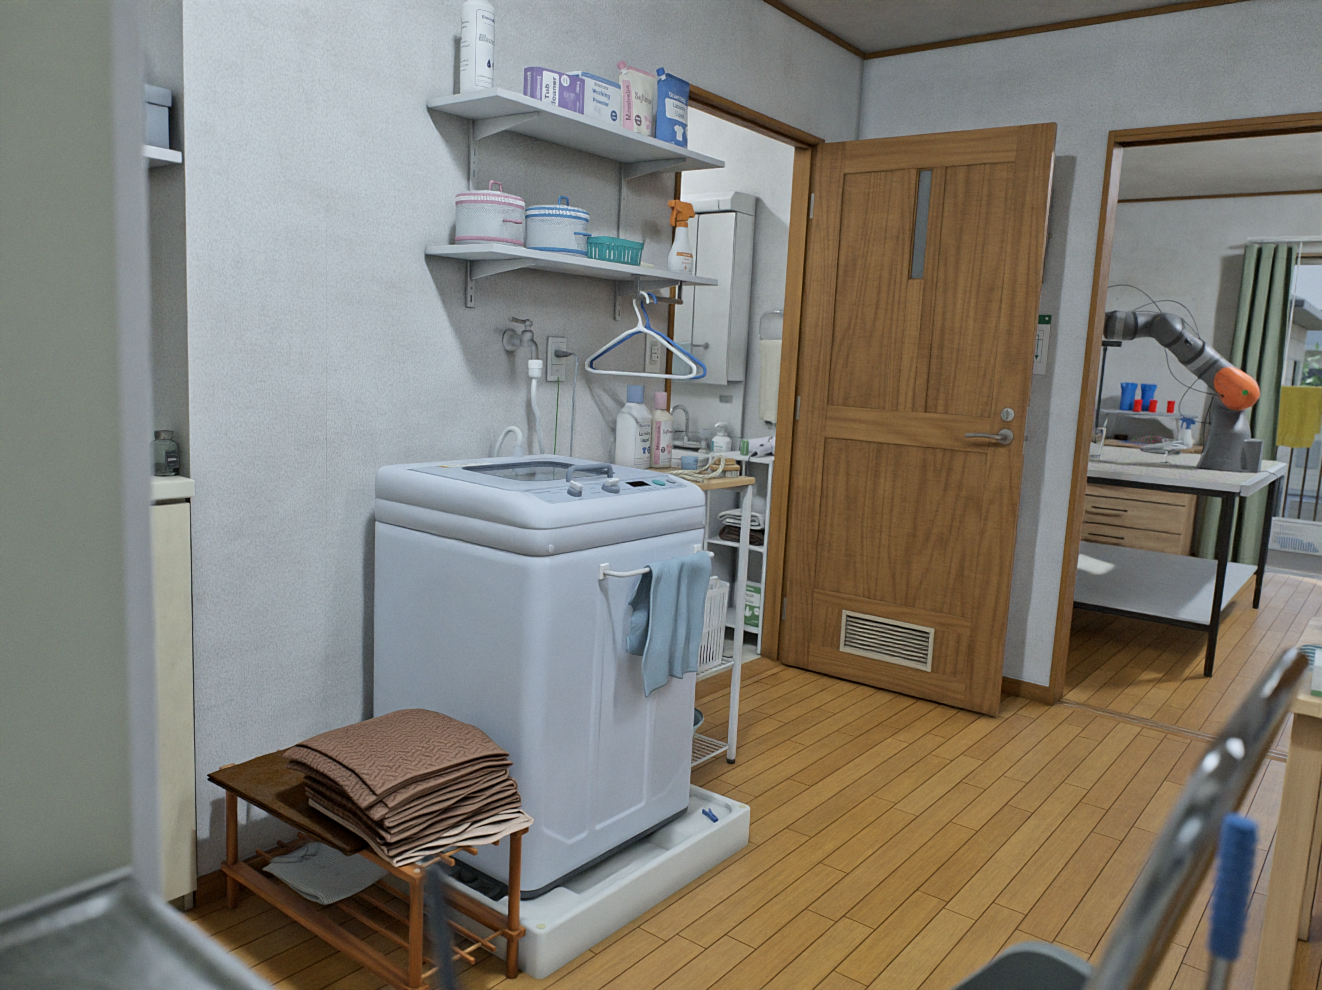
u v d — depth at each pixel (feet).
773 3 10.845
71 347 1.857
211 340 6.383
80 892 1.988
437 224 7.682
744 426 14.211
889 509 11.786
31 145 1.764
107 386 1.916
